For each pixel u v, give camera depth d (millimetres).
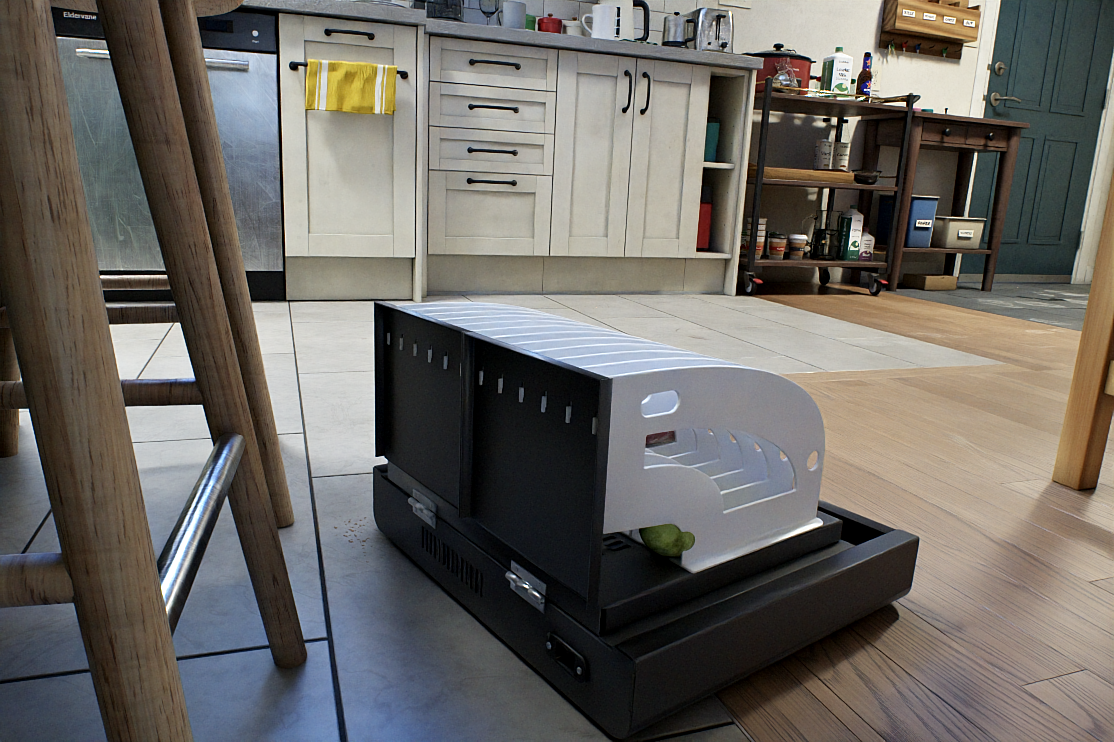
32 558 290
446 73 2581
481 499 691
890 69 3697
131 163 2224
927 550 921
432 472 764
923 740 592
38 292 271
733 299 3056
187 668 639
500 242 2778
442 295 2803
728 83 3071
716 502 645
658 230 2981
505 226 2778
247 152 2319
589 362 612
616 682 564
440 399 734
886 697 643
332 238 2462
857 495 1085
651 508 599
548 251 2845
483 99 2649
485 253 2769
